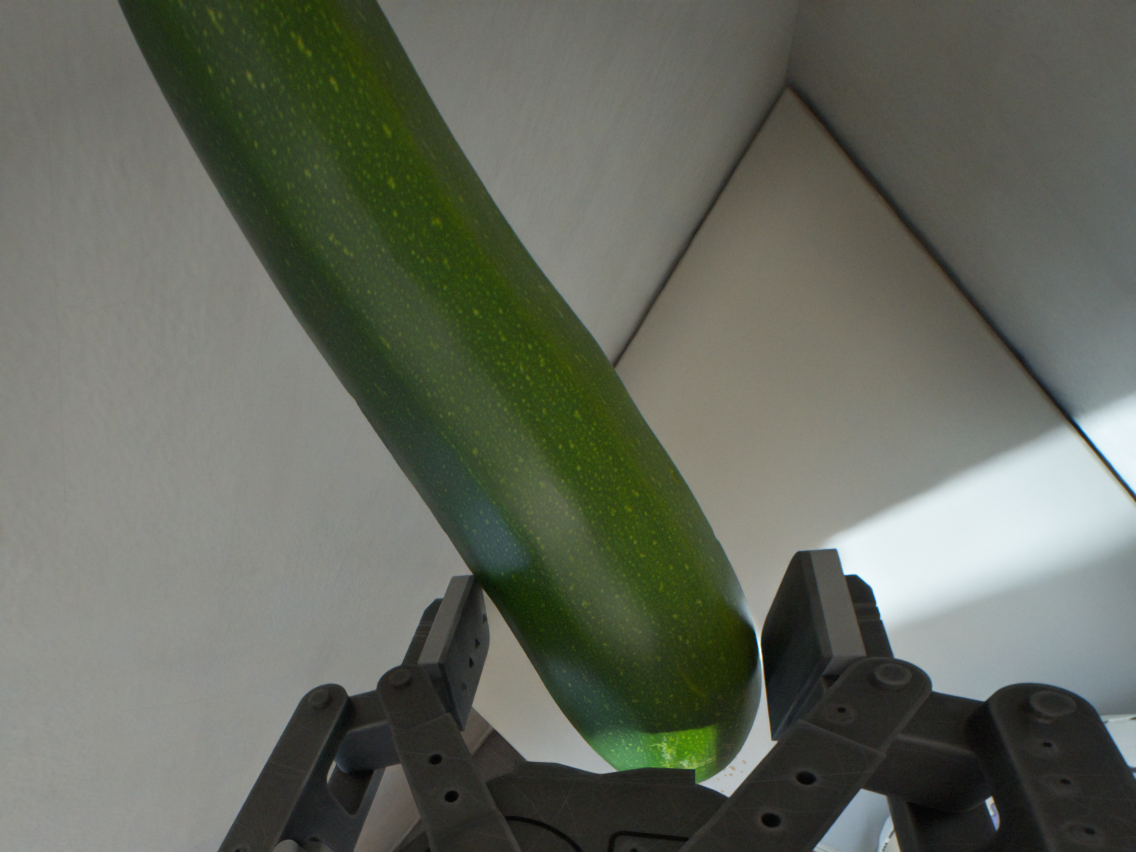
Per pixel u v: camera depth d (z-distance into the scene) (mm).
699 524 91
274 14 60
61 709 183
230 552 190
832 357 281
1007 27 165
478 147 149
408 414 84
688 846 55
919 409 278
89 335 111
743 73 217
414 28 116
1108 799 55
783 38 221
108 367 118
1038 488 275
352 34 61
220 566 192
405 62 67
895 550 313
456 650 102
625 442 82
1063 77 163
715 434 320
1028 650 311
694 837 55
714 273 284
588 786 72
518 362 76
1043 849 54
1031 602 300
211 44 61
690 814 66
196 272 118
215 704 258
